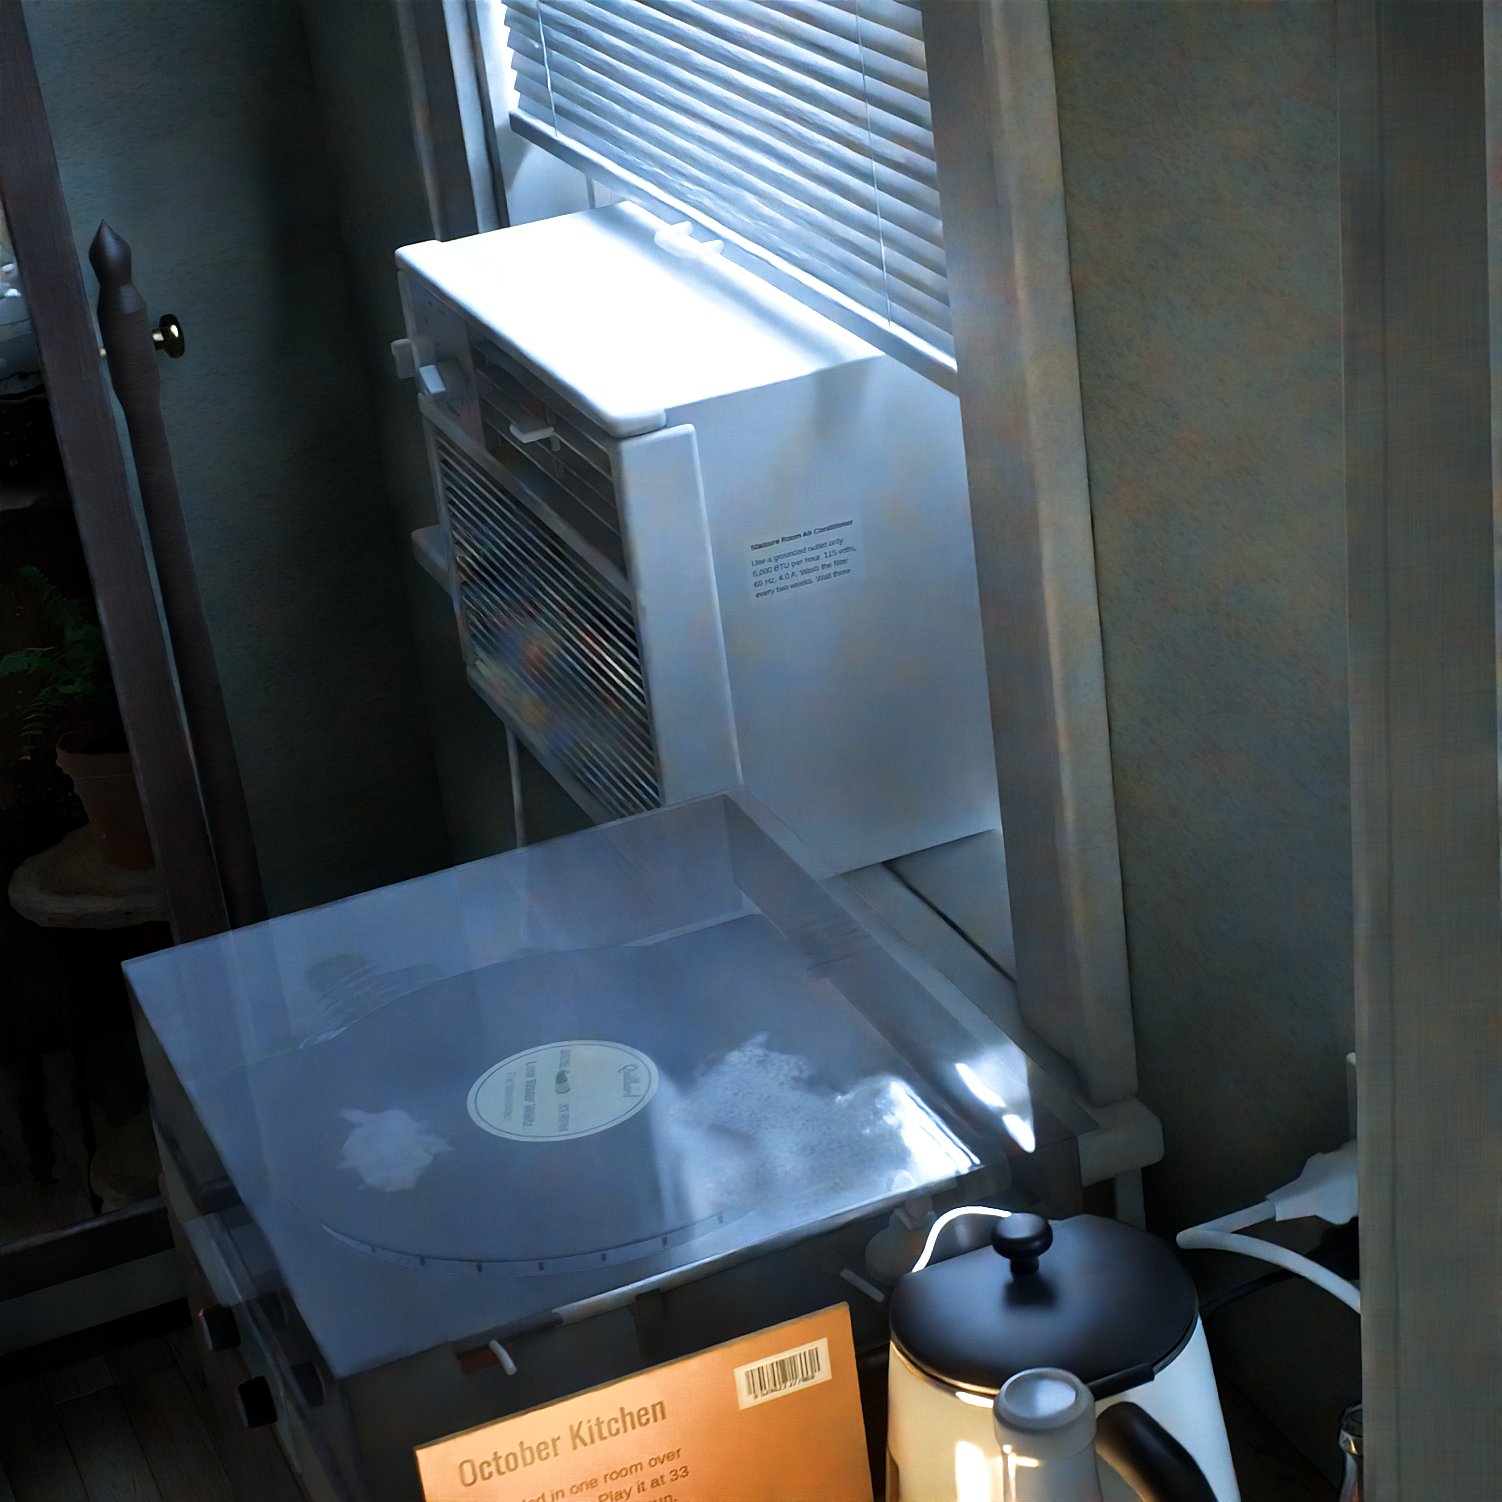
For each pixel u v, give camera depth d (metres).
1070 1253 1.278
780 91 1.790
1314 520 1.311
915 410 1.798
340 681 2.933
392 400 2.773
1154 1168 1.646
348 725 2.951
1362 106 0.925
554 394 1.862
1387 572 0.990
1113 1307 1.243
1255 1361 1.591
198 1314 1.840
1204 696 1.448
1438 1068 1.069
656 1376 1.308
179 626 2.577
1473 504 0.983
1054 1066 1.673
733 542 1.785
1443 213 0.942
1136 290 1.405
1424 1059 1.067
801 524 1.796
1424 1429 1.134
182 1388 2.954
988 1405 1.221
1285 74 1.239
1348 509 0.981
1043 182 1.436
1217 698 1.437
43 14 2.631
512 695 2.124
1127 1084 1.630
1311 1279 1.287
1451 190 0.939
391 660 2.944
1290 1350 1.549
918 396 1.796
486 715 2.756
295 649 2.906
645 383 1.780
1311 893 1.401
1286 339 1.293
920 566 1.834
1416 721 1.012
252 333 2.789
